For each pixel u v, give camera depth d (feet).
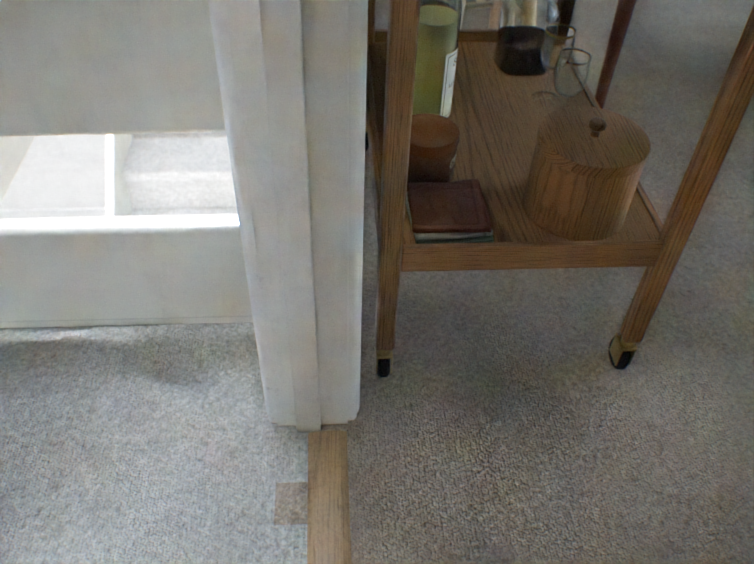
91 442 3.174
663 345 3.677
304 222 2.342
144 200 9.443
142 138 9.598
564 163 2.785
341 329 2.801
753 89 2.380
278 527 2.913
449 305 3.844
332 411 3.206
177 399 3.356
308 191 2.256
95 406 3.313
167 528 2.895
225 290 3.380
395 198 2.635
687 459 3.190
